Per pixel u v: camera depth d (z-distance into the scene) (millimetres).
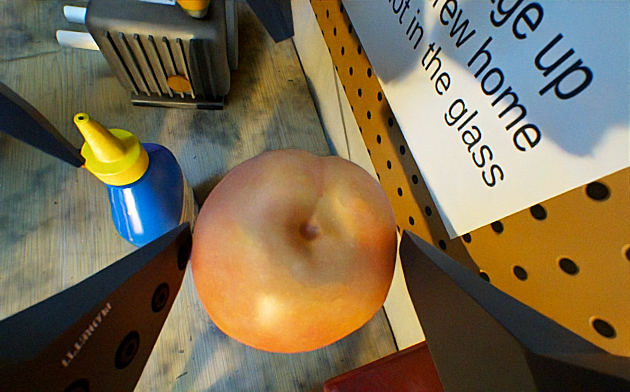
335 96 390
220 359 318
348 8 261
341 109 377
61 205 343
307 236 97
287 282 81
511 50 131
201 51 342
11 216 329
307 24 433
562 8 110
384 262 98
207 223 90
